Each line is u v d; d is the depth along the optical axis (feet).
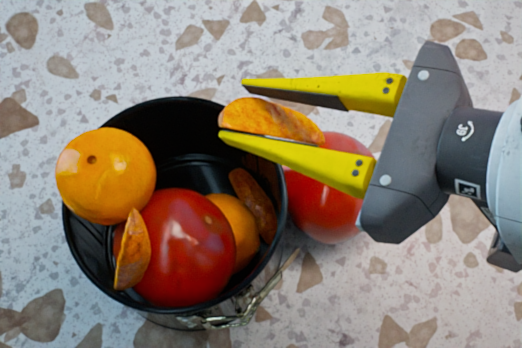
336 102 1.652
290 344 2.409
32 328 2.454
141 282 2.033
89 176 1.943
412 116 1.498
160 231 2.010
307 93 1.667
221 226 2.100
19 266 2.513
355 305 2.437
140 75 2.694
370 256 2.480
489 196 1.388
